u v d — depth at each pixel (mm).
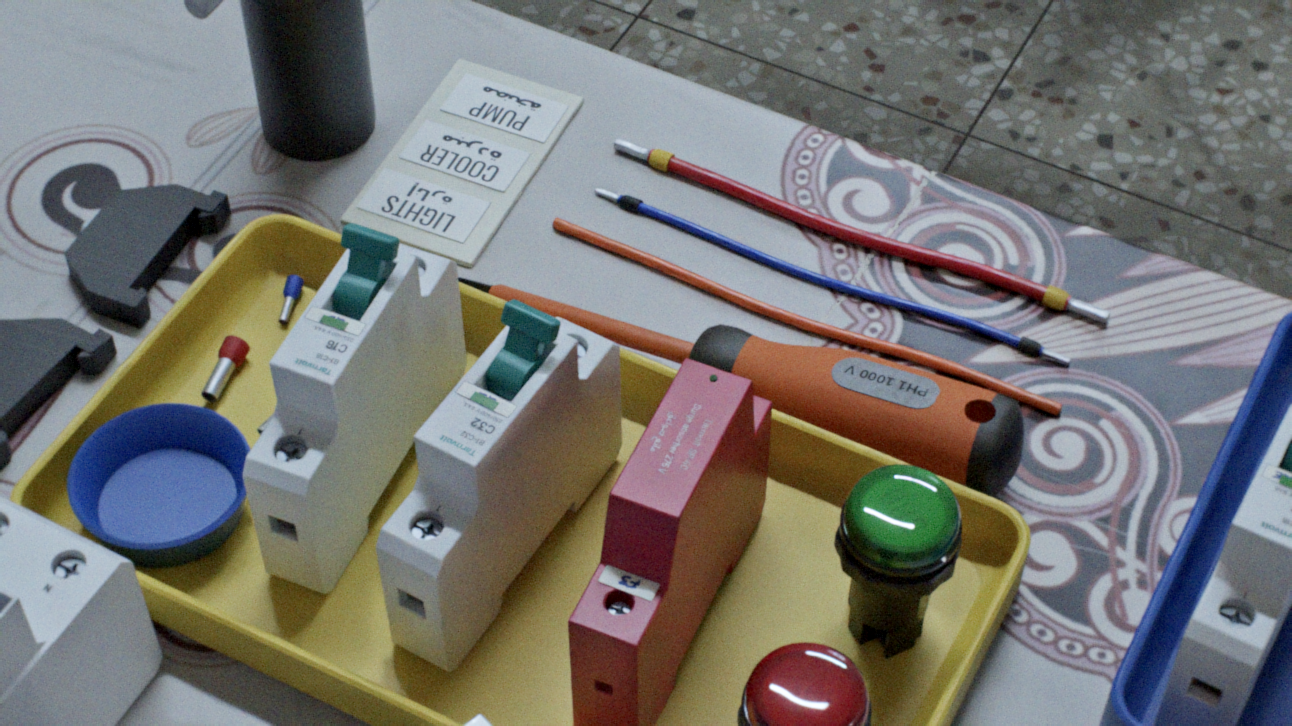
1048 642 570
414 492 532
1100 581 582
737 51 1840
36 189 671
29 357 616
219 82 702
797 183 676
